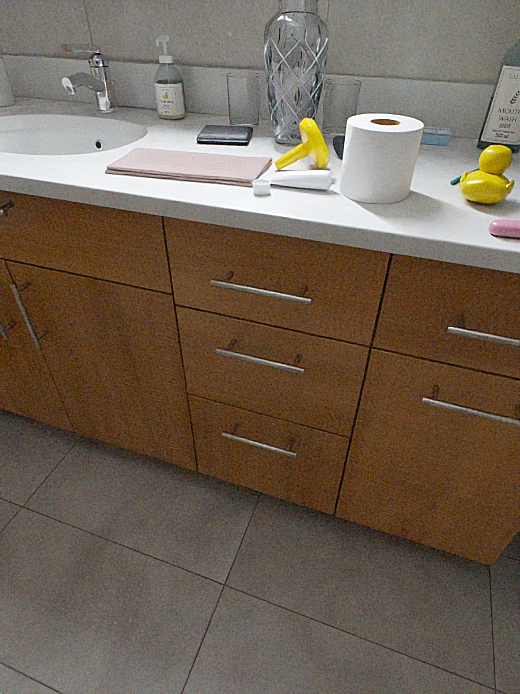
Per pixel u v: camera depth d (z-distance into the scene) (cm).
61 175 73.7
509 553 111.0
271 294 68.1
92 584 104.4
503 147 62.6
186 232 71.7
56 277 89.1
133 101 114.2
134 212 72.8
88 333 96.6
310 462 97.7
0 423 142.4
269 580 105.5
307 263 67.6
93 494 122.9
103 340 96.3
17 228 84.3
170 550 110.9
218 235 70.0
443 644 95.5
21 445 135.7
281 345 79.6
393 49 91.2
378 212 62.7
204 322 82.7
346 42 93.2
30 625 97.7
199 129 98.1
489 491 84.3
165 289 80.9
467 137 94.1
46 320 98.9
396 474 90.4
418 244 57.4
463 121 92.6
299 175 68.2
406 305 66.3
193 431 105.9
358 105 97.4
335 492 101.4
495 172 63.6
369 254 63.3
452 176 75.0
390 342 71.3
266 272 71.2
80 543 112.1
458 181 72.4
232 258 71.8
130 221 74.2
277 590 103.8
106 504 120.6
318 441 92.4
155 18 102.8
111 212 74.4
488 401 71.8
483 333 60.4
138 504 120.6
